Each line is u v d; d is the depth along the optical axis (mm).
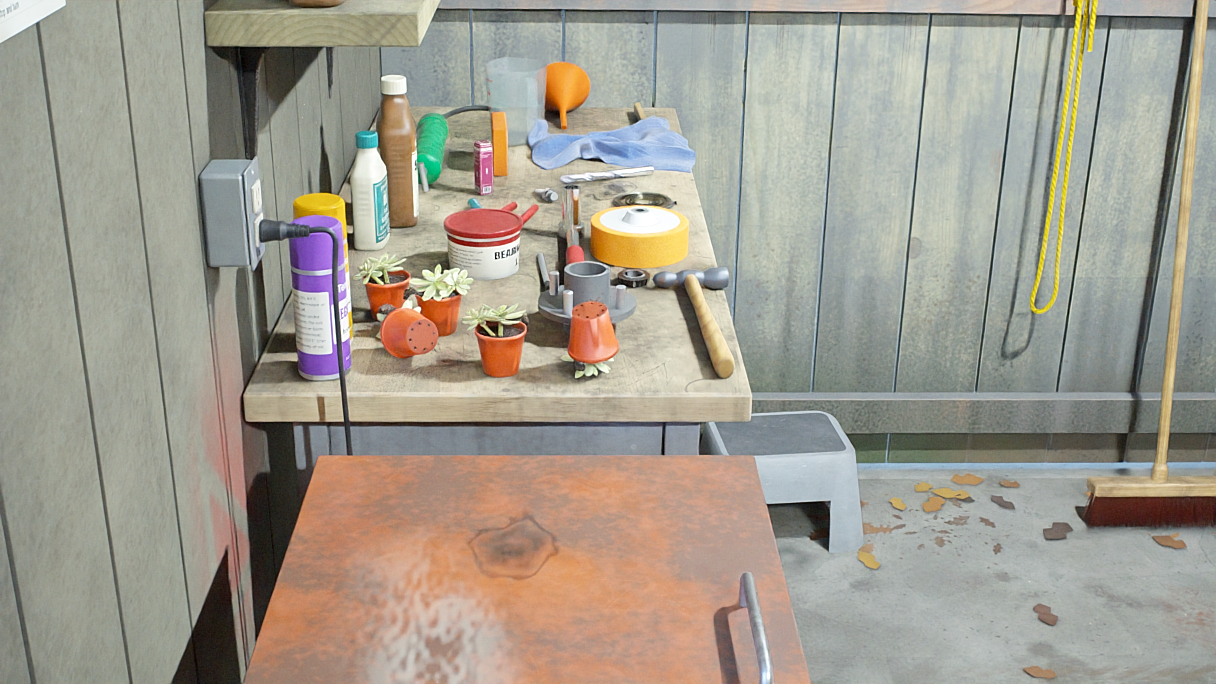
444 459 1685
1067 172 3138
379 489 1618
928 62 3126
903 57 3120
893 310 3353
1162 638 2886
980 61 3128
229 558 1721
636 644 1355
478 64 3103
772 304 3339
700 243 2299
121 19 1299
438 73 3108
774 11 3074
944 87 3148
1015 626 2921
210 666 1629
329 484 1627
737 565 1483
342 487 1621
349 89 2666
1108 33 3119
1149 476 3284
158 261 1422
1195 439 3507
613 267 2194
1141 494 3232
